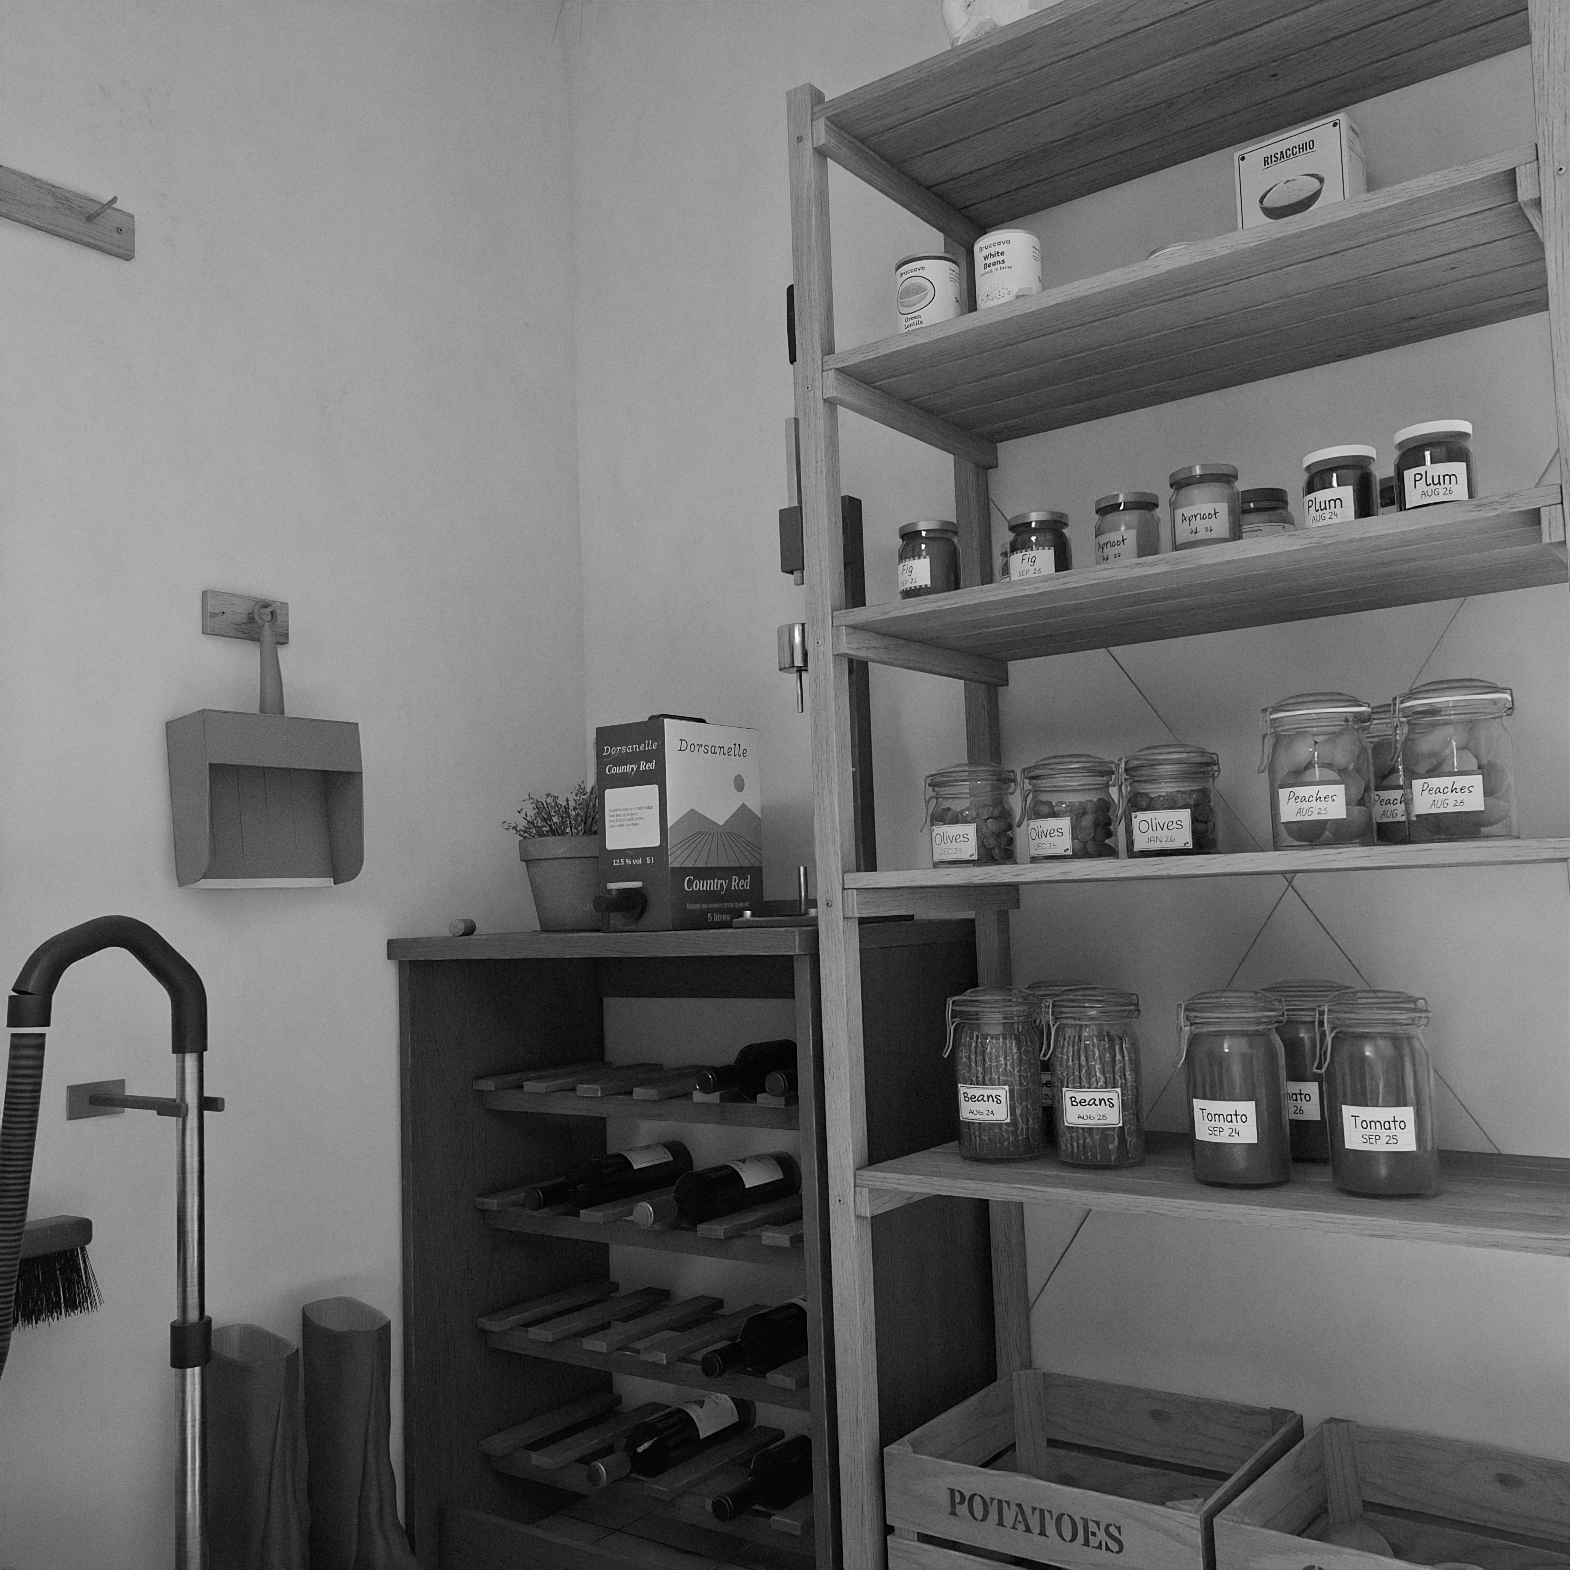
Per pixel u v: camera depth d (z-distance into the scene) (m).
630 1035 2.421
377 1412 1.882
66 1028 1.768
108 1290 1.786
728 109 2.381
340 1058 2.069
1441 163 1.744
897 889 1.768
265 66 2.100
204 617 1.944
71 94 1.867
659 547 2.429
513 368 2.439
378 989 2.129
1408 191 1.375
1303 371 1.826
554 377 2.515
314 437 2.115
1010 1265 1.962
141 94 1.944
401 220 2.275
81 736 1.810
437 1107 2.159
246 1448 1.762
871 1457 1.667
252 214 2.063
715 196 2.390
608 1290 2.346
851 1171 1.681
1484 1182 1.495
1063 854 1.639
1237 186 1.720
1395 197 1.381
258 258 2.065
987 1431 1.837
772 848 2.269
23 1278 1.624
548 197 2.538
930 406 1.892
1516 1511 1.586
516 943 1.981
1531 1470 1.579
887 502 2.173
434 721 2.249
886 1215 1.816
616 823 1.898
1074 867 1.540
